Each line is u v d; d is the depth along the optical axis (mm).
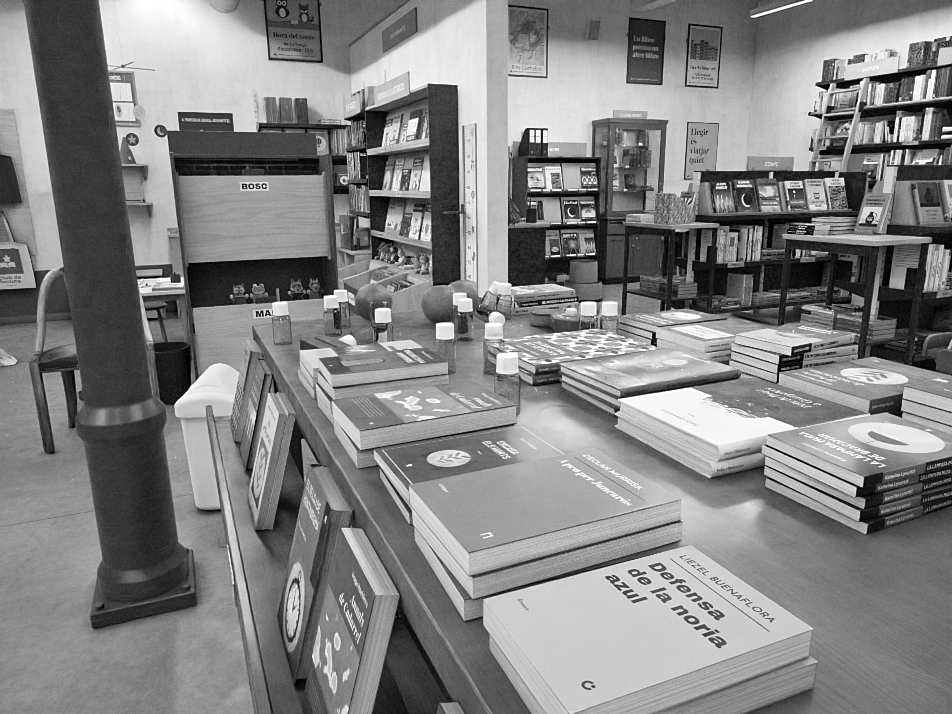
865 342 3909
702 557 555
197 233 3892
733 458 815
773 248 5937
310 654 812
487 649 514
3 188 6038
